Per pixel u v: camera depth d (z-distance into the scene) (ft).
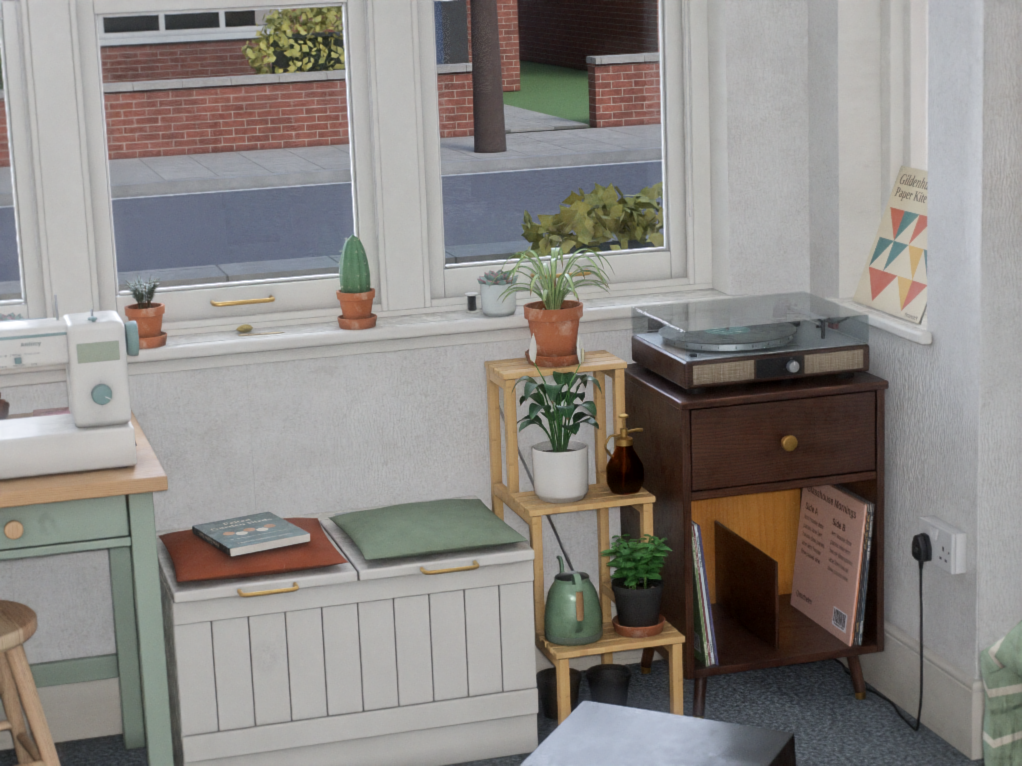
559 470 14.311
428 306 15.370
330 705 13.793
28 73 14.251
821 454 14.470
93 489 12.268
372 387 15.019
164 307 14.492
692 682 15.514
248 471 14.882
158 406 14.609
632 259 15.813
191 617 13.389
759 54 15.357
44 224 14.478
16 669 12.738
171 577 13.594
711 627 14.538
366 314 14.853
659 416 14.545
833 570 15.141
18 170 14.416
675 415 14.230
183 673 13.466
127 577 14.382
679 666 14.206
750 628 15.287
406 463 15.203
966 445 13.662
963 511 13.788
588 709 11.983
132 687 14.544
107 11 14.379
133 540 12.497
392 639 13.825
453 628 13.932
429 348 15.083
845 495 14.982
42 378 14.302
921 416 14.246
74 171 14.461
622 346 15.499
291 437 14.922
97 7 14.355
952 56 13.345
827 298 15.357
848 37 14.963
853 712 14.803
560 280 14.637
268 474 14.927
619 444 14.519
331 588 13.616
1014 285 13.348
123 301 14.796
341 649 13.738
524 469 15.470
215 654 13.502
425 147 15.193
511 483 14.733
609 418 15.582
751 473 14.347
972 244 13.328
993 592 13.746
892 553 14.886
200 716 13.555
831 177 15.275
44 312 14.654
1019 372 13.481
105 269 14.715
